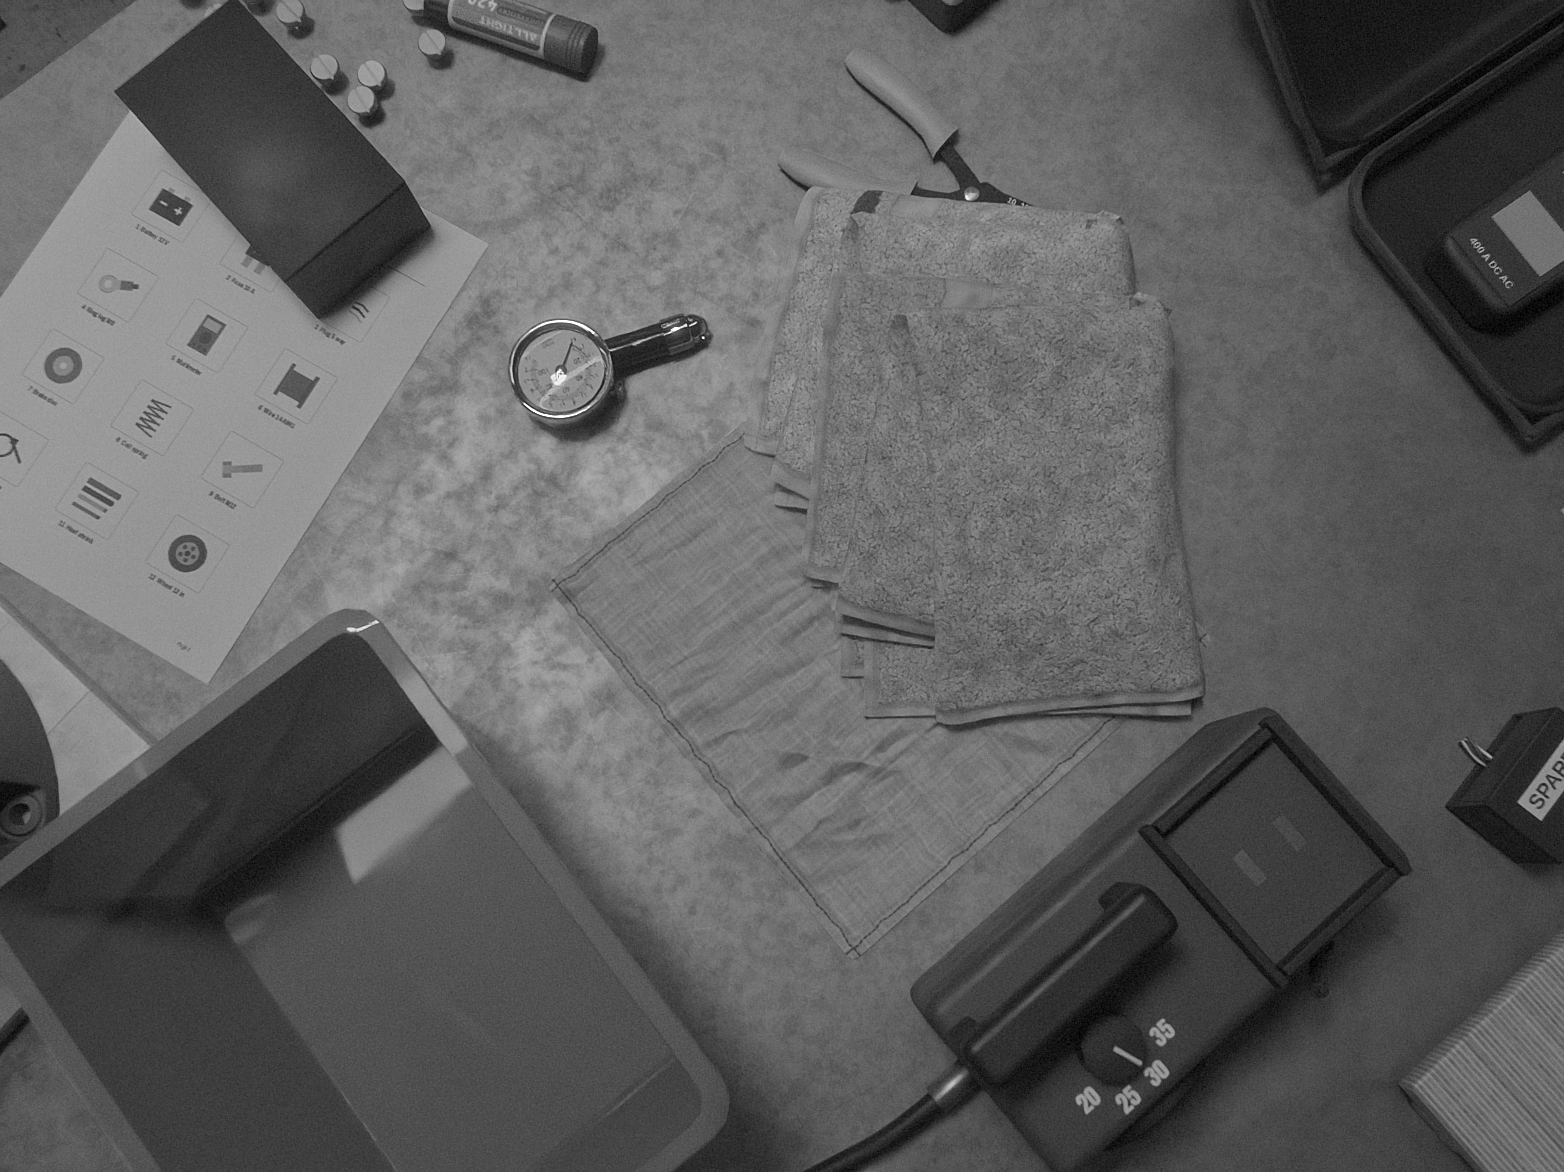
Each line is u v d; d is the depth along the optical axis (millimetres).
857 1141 738
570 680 779
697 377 807
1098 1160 736
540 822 766
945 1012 648
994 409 733
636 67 839
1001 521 730
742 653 779
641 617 784
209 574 789
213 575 789
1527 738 732
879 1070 744
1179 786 666
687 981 752
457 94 837
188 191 827
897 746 771
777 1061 745
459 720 776
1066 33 841
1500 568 787
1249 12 843
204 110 771
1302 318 811
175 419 804
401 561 790
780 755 770
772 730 772
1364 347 808
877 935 755
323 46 842
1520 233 781
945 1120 740
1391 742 771
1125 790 768
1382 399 803
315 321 813
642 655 780
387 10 846
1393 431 800
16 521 795
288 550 791
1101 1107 640
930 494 739
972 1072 648
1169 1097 656
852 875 760
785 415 794
